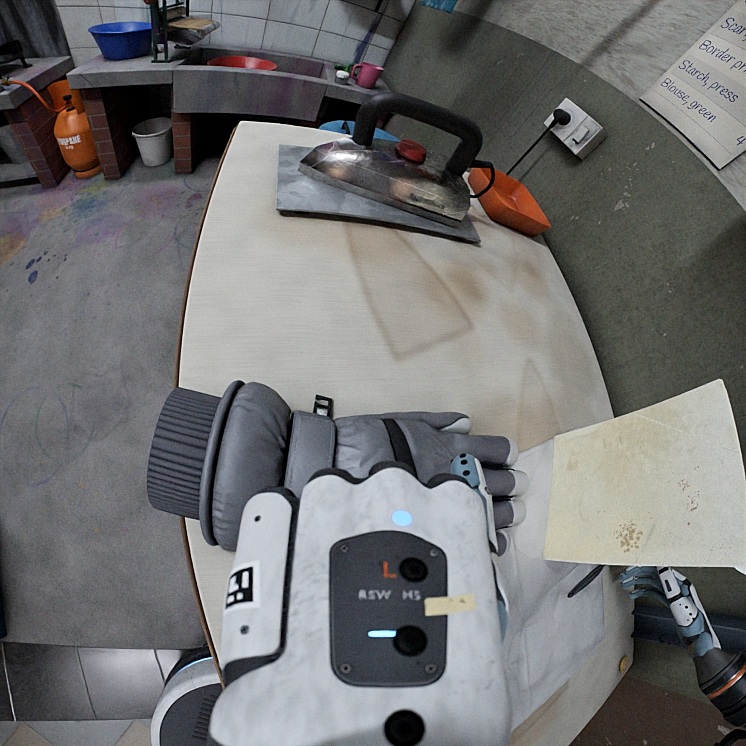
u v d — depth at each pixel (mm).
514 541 247
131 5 456
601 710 260
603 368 434
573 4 250
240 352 217
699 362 265
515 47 427
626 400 390
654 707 182
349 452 174
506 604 63
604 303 423
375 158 279
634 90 244
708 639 109
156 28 459
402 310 291
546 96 414
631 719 203
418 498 85
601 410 387
